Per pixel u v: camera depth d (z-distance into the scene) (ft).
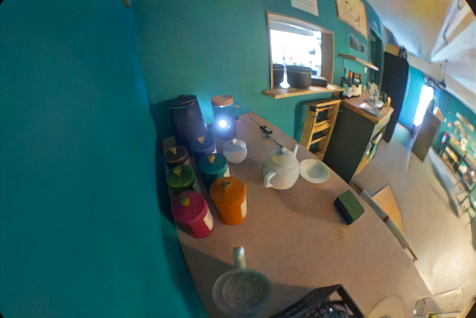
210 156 1.287
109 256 0.268
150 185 1.042
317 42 4.920
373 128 2.770
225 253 1.026
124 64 0.907
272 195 1.418
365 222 0.958
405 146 5.615
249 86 2.632
